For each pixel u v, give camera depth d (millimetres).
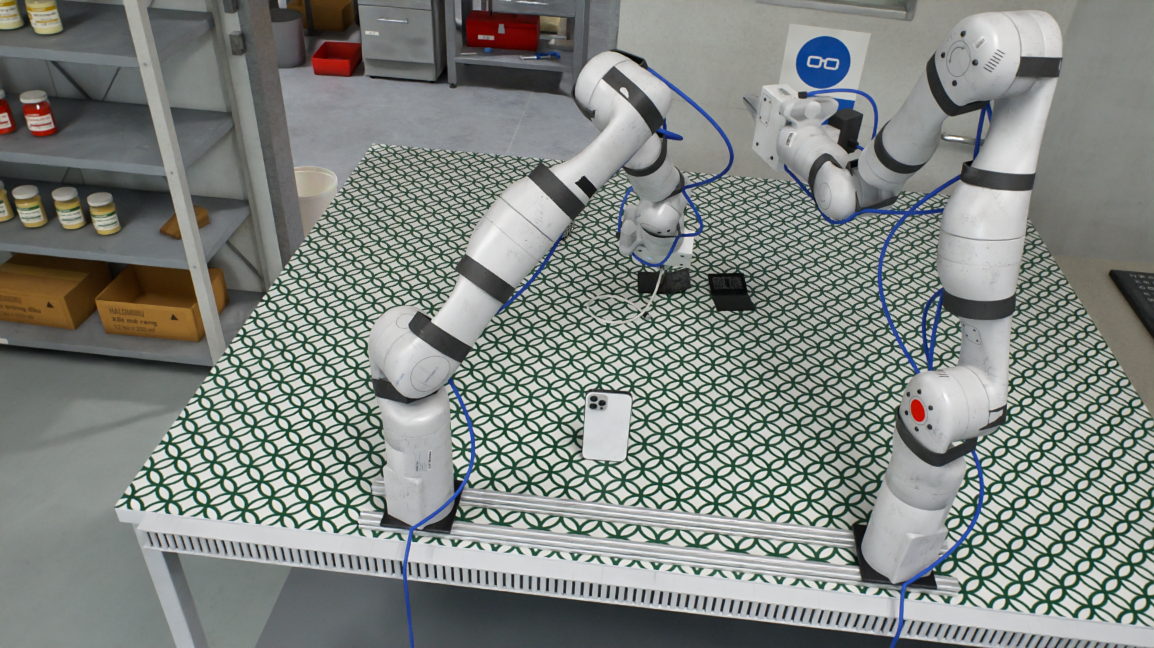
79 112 2664
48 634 2143
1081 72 2399
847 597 1258
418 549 1290
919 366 1697
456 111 4811
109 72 2699
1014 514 1398
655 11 2320
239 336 1671
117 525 2420
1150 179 2550
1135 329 2086
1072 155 2534
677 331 1751
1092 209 2621
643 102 1083
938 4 2147
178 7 2559
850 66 2277
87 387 2867
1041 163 2557
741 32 2297
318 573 2047
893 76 2266
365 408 1526
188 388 2887
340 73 5126
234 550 1308
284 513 1329
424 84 5103
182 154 2472
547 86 5169
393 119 4686
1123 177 2555
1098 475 1479
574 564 1282
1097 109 2452
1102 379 1691
